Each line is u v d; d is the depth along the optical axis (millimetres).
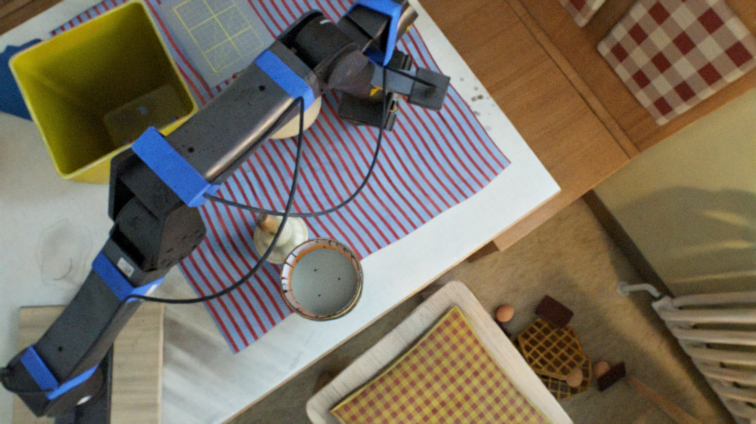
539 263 1543
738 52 786
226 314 739
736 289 1202
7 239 750
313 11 503
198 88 807
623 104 1124
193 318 738
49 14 824
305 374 1454
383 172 791
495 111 819
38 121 617
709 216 1145
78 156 670
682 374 1493
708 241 1195
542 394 1029
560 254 1551
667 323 1373
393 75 603
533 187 797
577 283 1535
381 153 797
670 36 883
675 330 1329
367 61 550
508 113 1174
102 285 534
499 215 786
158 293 743
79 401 629
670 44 893
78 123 717
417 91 593
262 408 1431
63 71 691
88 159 691
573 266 1545
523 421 984
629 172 1314
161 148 454
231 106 480
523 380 1033
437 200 785
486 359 1010
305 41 495
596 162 1159
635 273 1548
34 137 782
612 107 1162
